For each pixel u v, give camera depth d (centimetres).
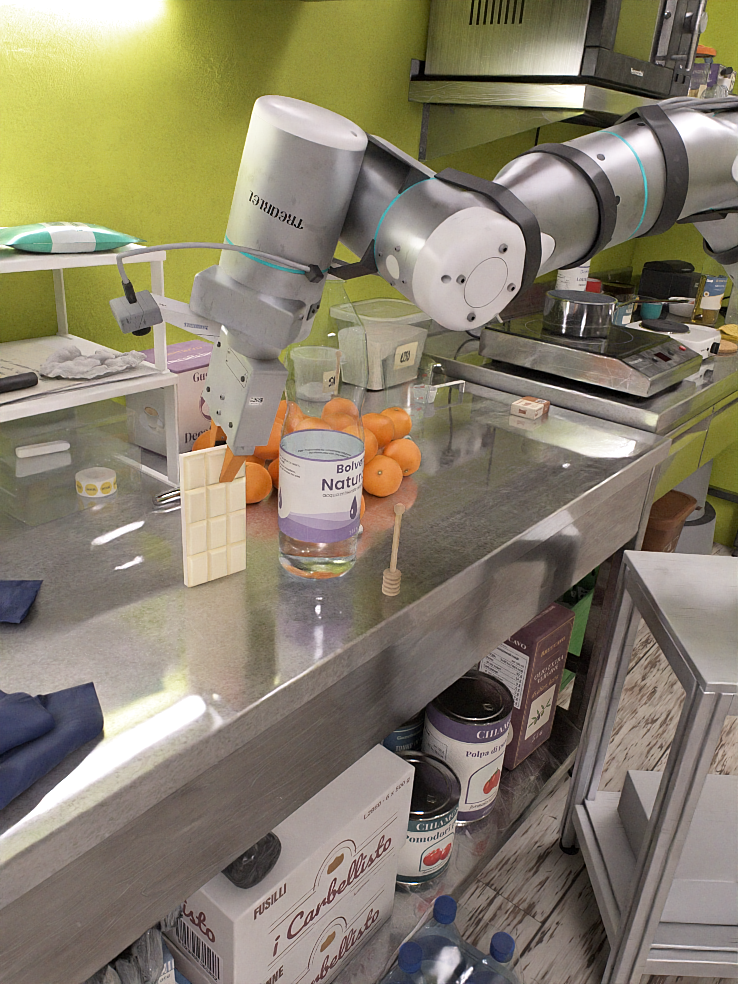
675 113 73.2
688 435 180.3
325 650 77.9
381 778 110.4
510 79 157.7
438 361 176.1
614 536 139.1
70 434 125.0
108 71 113.2
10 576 86.3
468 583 96.1
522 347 166.1
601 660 140.6
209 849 72.9
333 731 83.8
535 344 164.0
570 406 158.5
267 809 78.5
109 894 63.9
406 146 168.5
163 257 98.2
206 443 113.9
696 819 135.4
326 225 66.5
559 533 117.5
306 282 69.1
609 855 139.6
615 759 183.4
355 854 107.1
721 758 186.1
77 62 109.4
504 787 154.0
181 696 70.2
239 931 90.3
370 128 158.3
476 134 163.4
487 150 192.1
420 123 169.7
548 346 162.2
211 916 92.4
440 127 168.2
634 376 152.4
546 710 160.6
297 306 68.5
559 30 143.7
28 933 58.2
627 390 154.1
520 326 173.6
